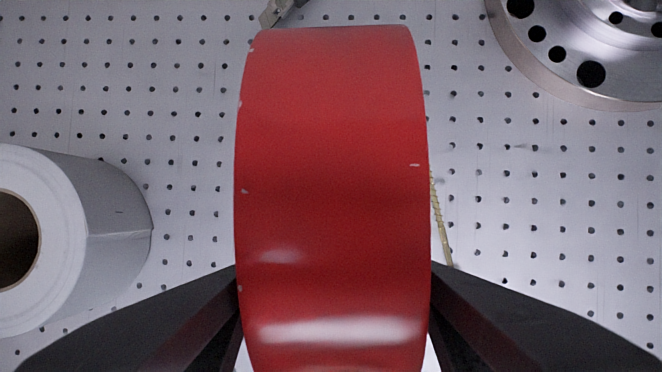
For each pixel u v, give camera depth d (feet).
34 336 1.484
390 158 0.351
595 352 0.236
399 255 0.349
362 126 0.360
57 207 1.132
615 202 1.327
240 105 0.376
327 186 0.351
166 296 0.337
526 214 1.350
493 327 0.278
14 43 1.556
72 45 1.533
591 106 1.322
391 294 0.357
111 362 0.235
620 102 1.237
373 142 0.356
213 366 0.364
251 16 1.485
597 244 1.325
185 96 1.481
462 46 1.399
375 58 0.398
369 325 0.369
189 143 1.470
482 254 1.356
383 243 0.348
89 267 1.155
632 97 1.217
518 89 1.374
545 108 1.363
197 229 1.450
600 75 1.254
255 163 0.357
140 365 0.233
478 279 0.369
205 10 1.492
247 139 0.363
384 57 0.398
